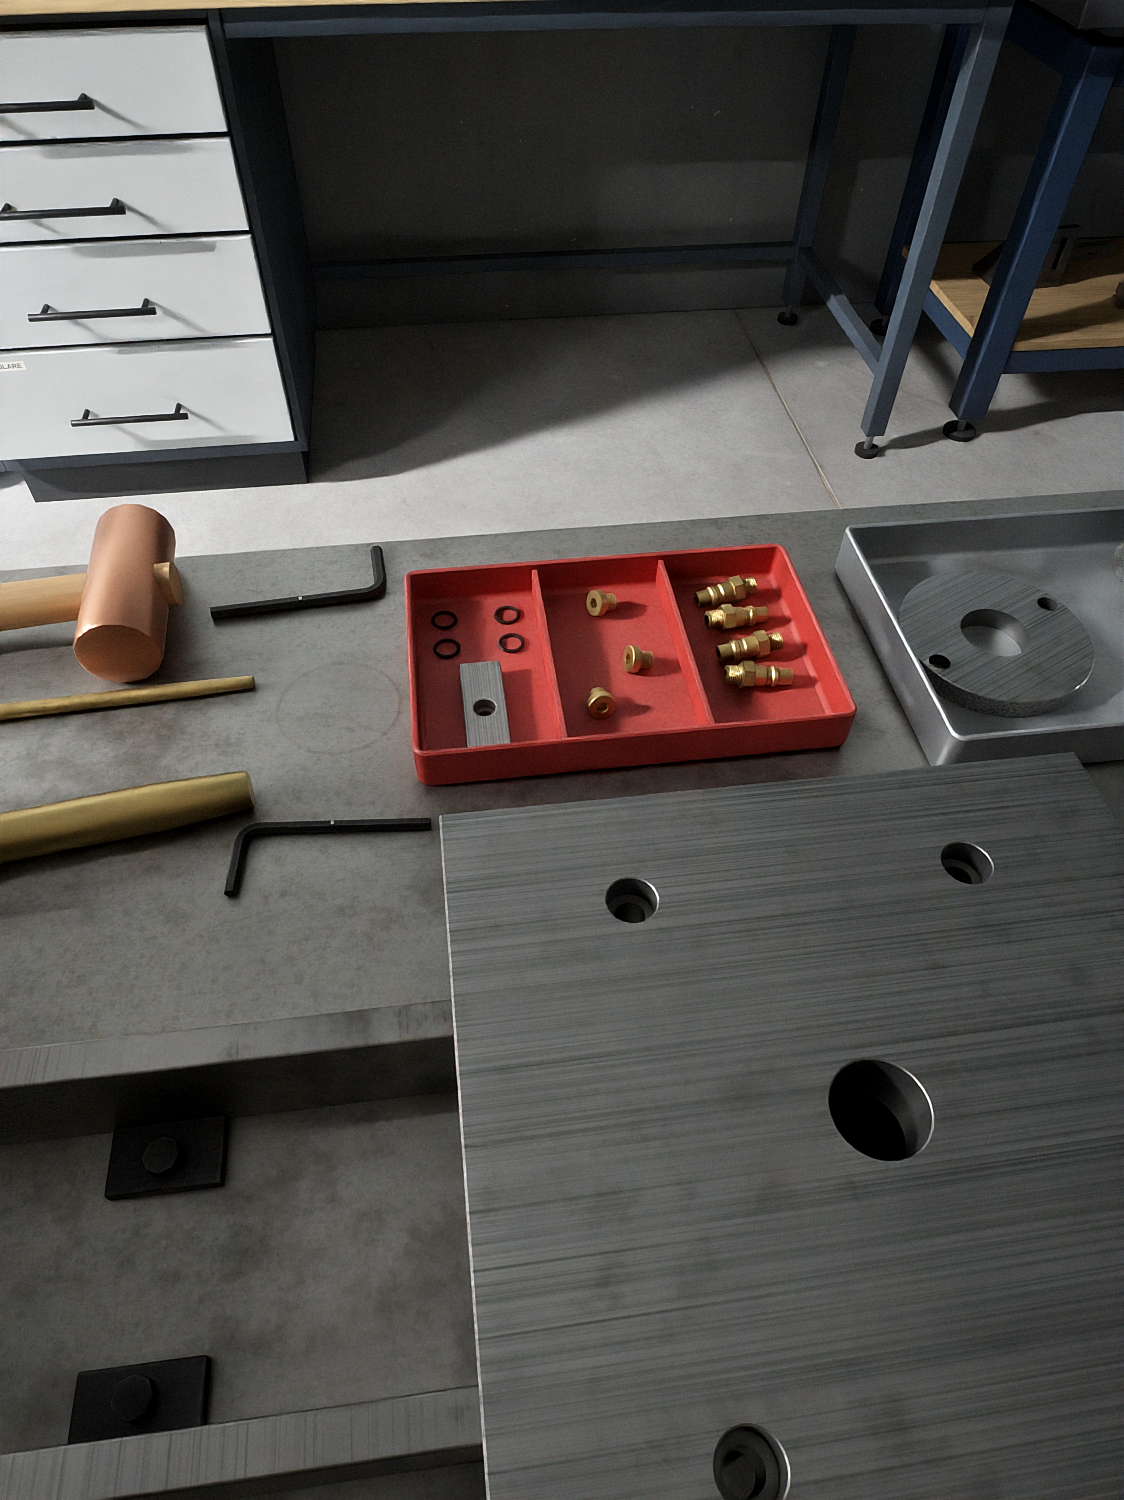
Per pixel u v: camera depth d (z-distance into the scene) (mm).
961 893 331
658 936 319
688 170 2191
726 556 535
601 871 335
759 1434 238
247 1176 341
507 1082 287
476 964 311
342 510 1899
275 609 528
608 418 2125
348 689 494
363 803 448
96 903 412
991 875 336
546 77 2014
